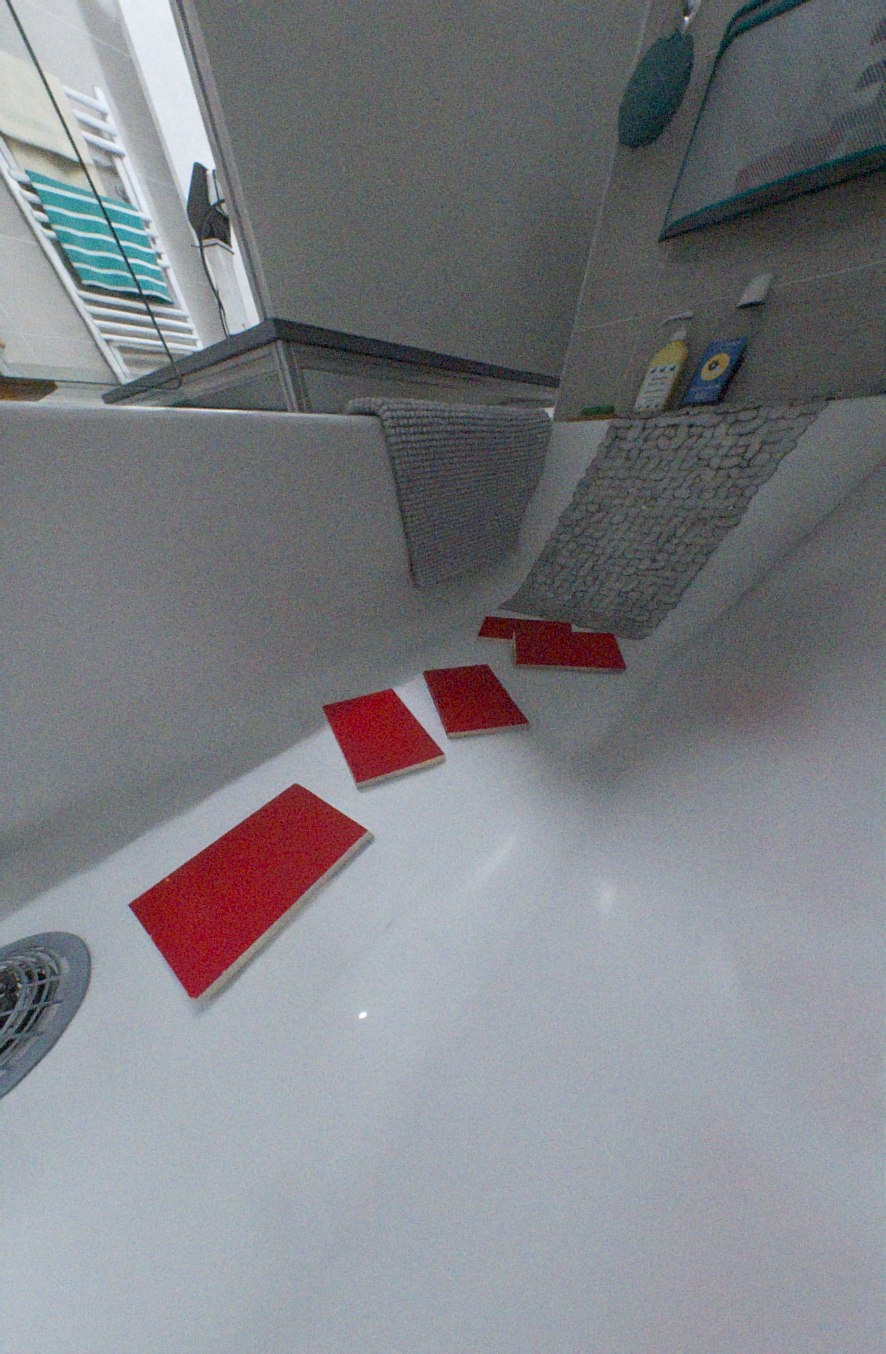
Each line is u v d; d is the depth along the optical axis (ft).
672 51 1.566
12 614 0.959
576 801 1.057
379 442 1.502
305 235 1.556
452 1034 0.579
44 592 0.983
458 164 1.818
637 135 1.753
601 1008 0.357
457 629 2.283
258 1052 0.683
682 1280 0.170
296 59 1.278
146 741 1.359
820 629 0.629
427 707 1.596
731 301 2.027
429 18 1.457
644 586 2.277
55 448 0.874
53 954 0.815
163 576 1.169
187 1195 0.550
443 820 1.100
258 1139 0.591
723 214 1.861
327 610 1.733
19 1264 0.510
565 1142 0.277
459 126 1.732
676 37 1.636
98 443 0.921
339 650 1.892
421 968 0.768
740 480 1.946
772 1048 0.211
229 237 2.962
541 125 2.000
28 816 1.146
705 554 2.077
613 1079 0.284
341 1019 0.715
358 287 1.807
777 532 1.765
